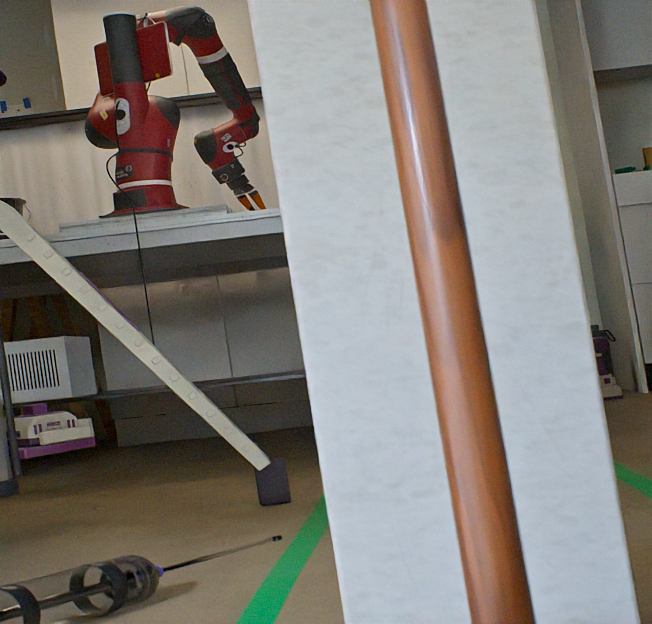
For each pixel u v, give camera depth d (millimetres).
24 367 3216
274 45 699
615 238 4066
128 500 2313
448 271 499
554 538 673
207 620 1130
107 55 3110
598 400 675
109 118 3115
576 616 670
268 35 699
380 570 679
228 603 1200
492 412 489
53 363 3211
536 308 680
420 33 526
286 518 1800
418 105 516
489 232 684
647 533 1345
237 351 4123
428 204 506
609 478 673
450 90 690
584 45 4091
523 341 680
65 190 4154
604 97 4706
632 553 1237
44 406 2109
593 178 4313
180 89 4183
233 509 1985
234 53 4176
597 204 4318
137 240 2866
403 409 683
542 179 684
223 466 2870
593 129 4150
